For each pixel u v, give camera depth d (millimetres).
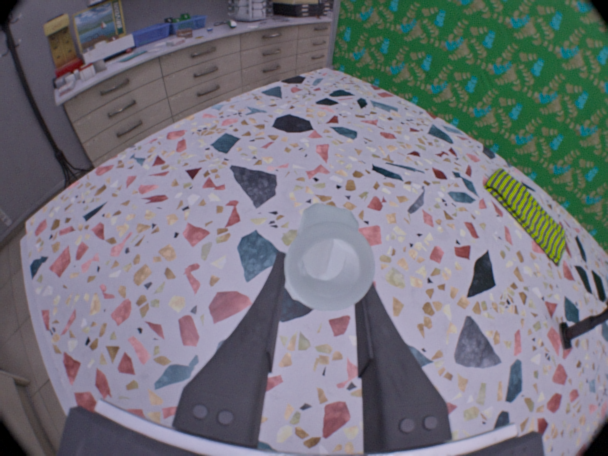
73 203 474
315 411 295
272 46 1683
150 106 1276
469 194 591
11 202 1072
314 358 343
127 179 532
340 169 596
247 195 524
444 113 818
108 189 509
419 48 726
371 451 50
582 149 476
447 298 412
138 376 291
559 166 575
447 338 366
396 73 854
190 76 1362
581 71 354
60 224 433
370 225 501
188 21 1349
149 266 406
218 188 531
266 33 1557
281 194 532
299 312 385
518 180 672
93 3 775
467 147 741
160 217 473
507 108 629
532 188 659
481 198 588
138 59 1031
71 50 874
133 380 285
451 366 335
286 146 635
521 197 576
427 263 455
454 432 265
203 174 554
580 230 567
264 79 1858
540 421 244
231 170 567
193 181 539
